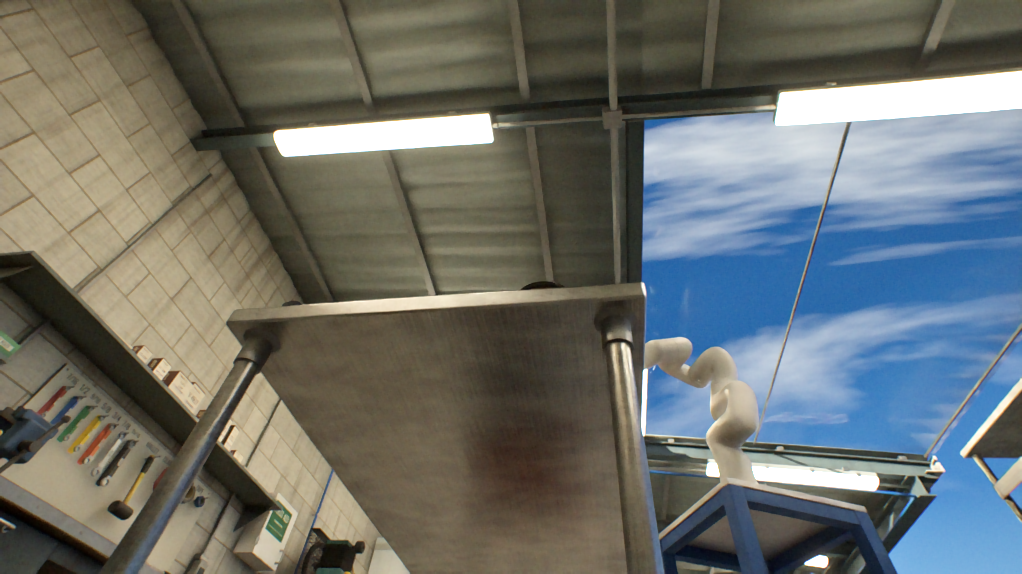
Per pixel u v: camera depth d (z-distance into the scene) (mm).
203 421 747
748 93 2438
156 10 2781
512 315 815
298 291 4145
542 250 3398
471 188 3197
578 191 3044
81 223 2383
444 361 902
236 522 3236
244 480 3077
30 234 2167
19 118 2166
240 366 830
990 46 2221
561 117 2561
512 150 2963
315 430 1085
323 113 3031
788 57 2358
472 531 1370
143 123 2764
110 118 2573
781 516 1251
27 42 2227
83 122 2433
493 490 1207
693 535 1275
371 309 843
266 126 3072
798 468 4107
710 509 1203
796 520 1260
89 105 2470
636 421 643
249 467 3354
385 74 2798
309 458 4114
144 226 2719
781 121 2275
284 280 3961
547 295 804
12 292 2086
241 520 3248
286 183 3403
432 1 2476
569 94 2680
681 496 5180
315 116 3047
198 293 3064
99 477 2366
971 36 2183
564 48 2542
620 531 1310
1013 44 2204
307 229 3649
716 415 1579
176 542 2759
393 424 1047
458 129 2595
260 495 3200
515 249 3421
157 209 2811
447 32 2582
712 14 2256
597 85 2634
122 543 615
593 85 2638
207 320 3120
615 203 2766
